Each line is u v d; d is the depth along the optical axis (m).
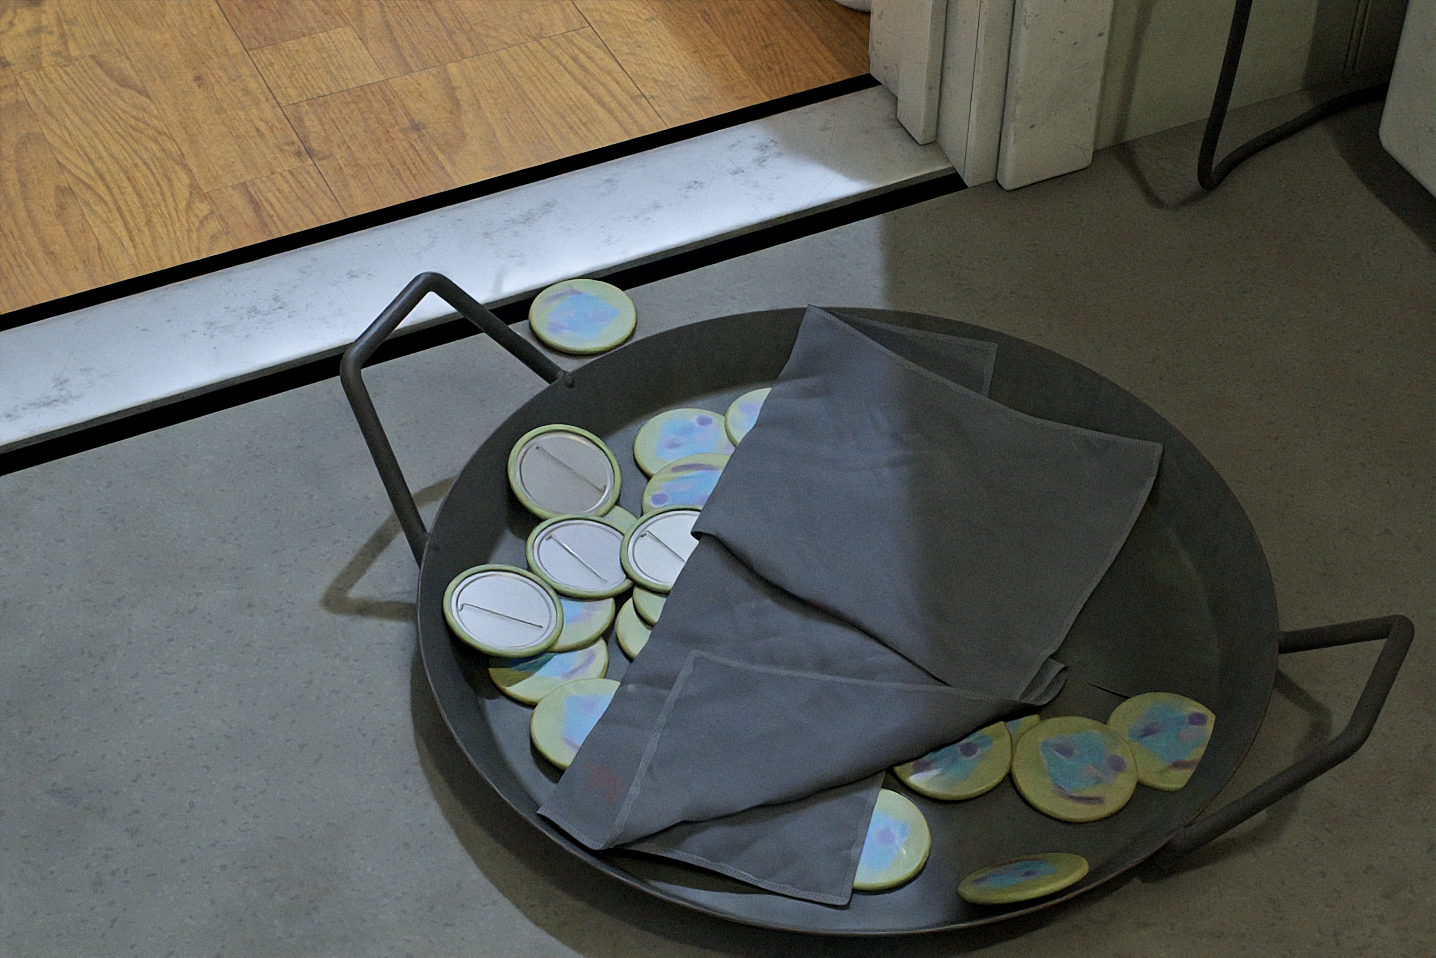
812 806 1.210
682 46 1.625
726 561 1.293
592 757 1.207
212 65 1.603
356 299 1.449
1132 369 1.429
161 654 1.276
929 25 1.492
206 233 1.494
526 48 1.621
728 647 1.269
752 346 1.408
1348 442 1.393
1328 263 1.494
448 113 1.575
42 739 1.238
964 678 1.256
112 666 1.270
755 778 1.206
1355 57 1.609
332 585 1.309
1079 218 1.517
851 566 1.291
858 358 1.407
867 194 1.525
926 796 1.222
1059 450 1.377
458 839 1.202
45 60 1.604
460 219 1.498
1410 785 1.234
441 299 1.451
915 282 1.476
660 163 1.536
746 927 1.172
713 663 1.260
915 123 1.546
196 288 1.454
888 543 1.305
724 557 1.293
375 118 1.570
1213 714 1.256
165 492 1.352
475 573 1.285
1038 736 1.236
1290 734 1.254
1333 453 1.387
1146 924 1.177
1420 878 1.197
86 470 1.362
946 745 1.231
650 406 1.394
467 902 1.178
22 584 1.306
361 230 1.494
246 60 1.608
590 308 1.445
